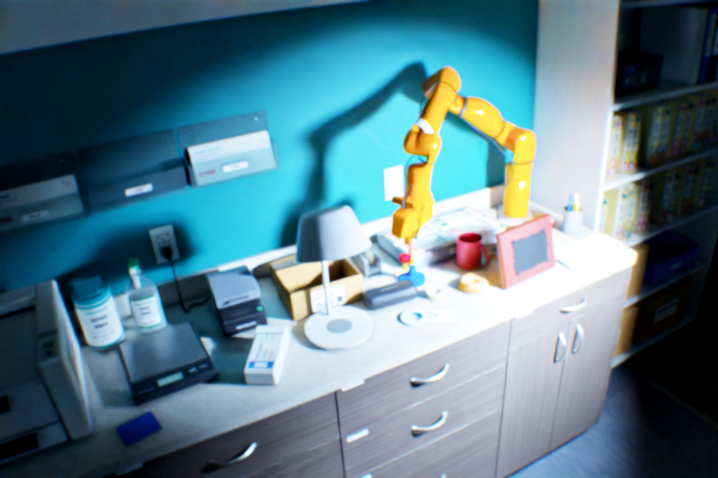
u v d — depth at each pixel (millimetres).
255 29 1569
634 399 2424
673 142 2164
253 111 1660
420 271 1830
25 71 1336
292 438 1428
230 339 1570
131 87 1474
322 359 1468
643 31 2177
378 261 1821
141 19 1400
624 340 2521
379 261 1823
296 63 1664
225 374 1436
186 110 1567
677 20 2028
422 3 1778
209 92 1578
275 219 1830
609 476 2072
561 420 2039
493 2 1899
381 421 1561
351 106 1803
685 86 2065
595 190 1993
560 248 1859
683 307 2698
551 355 1834
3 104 1340
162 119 1545
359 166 1901
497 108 2083
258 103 1658
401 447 1649
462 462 1834
